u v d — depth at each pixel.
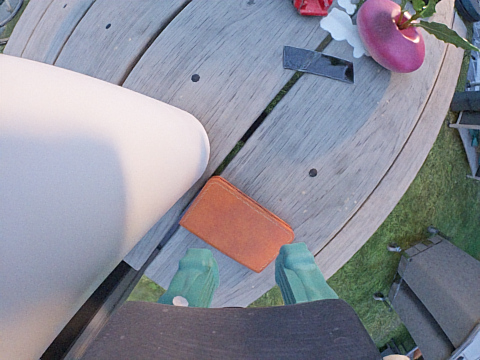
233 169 0.183
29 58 0.158
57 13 0.140
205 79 0.164
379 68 0.146
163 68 0.163
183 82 0.166
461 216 0.884
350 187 0.179
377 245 0.966
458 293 0.352
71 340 0.235
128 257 0.217
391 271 1.028
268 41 0.151
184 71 0.163
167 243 0.208
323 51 0.151
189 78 0.165
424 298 0.570
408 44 0.094
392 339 1.243
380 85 0.151
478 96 0.407
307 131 0.170
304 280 0.072
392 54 0.108
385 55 0.114
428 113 0.396
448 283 0.444
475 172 0.685
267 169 0.181
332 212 0.186
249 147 0.177
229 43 0.154
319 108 0.164
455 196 0.854
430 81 0.137
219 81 0.164
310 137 0.171
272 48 0.153
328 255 0.528
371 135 0.165
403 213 0.922
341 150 0.171
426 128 0.409
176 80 0.166
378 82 0.150
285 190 0.184
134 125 0.053
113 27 0.151
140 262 0.217
